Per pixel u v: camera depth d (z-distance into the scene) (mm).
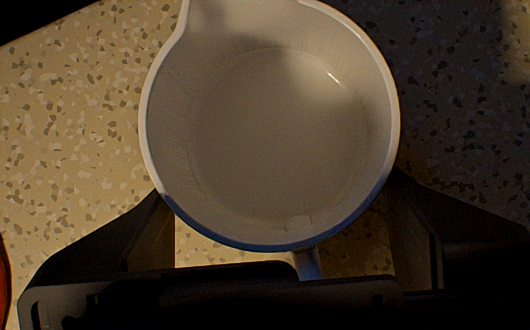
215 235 264
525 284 216
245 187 350
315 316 199
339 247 352
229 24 297
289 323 199
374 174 281
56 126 358
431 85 353
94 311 213
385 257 351
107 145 357
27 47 359
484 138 351
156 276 210
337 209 324
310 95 350
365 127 347
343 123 349
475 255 214
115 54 358
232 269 211
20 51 359
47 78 358
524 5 353
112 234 242
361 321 199
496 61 352
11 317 356
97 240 238
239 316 199
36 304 213
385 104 276
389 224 279
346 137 349
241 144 350
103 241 237
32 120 358
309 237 263
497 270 215
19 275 356
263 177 349
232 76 351
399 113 263
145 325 203
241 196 349
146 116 266
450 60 353
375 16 355
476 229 221
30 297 211
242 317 199
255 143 350
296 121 350
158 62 266
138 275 211
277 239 283
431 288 226
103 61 358
